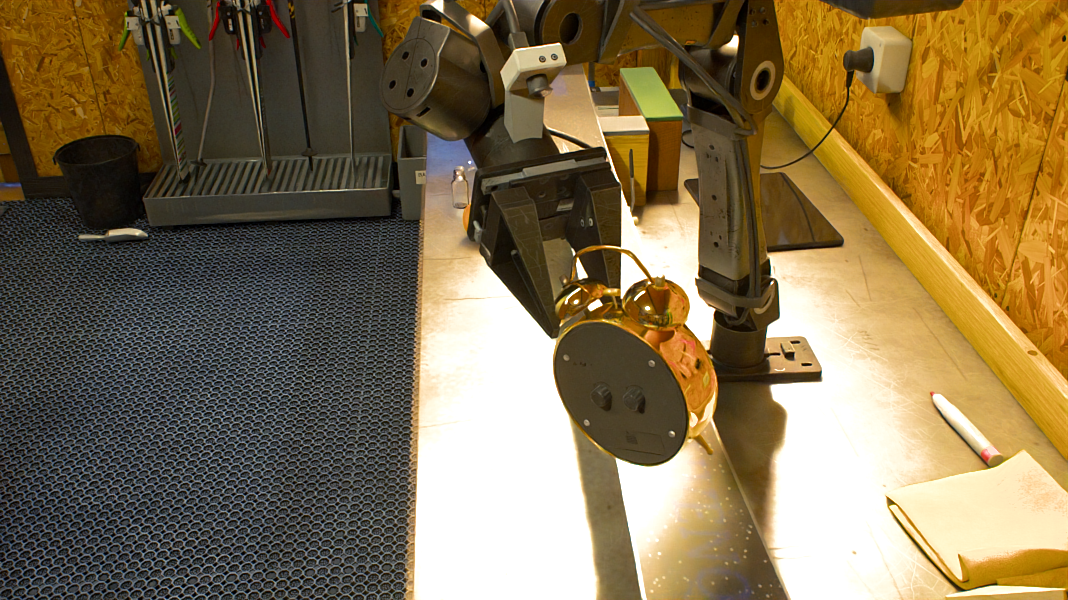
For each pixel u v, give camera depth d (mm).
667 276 1349
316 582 2063
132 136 3588
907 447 1037
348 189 3408
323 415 2546
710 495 776
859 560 902
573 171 698
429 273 1362
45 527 2203
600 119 1507
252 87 3321
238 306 3004
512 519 951
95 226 3448
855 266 1368
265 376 2686
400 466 2373
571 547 919
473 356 1188
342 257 3271
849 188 1553
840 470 1007
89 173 3314
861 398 1110
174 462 2386
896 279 1336
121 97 3510
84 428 2510
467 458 1028
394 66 707
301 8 3370
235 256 3272
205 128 3408
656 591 691
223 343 2834
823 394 1117
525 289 708
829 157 1631
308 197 3409
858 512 955
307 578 2067
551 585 880
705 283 1086
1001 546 858
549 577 888
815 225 1455
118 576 2082
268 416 2544
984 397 1110
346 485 2314
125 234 3329
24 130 3538
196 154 3611
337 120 3588
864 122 1588
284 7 3364
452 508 965
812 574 888
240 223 3480
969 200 1270
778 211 1496
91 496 2286
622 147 1481
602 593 871
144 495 2294
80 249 3325
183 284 3123
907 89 1430
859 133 1611
